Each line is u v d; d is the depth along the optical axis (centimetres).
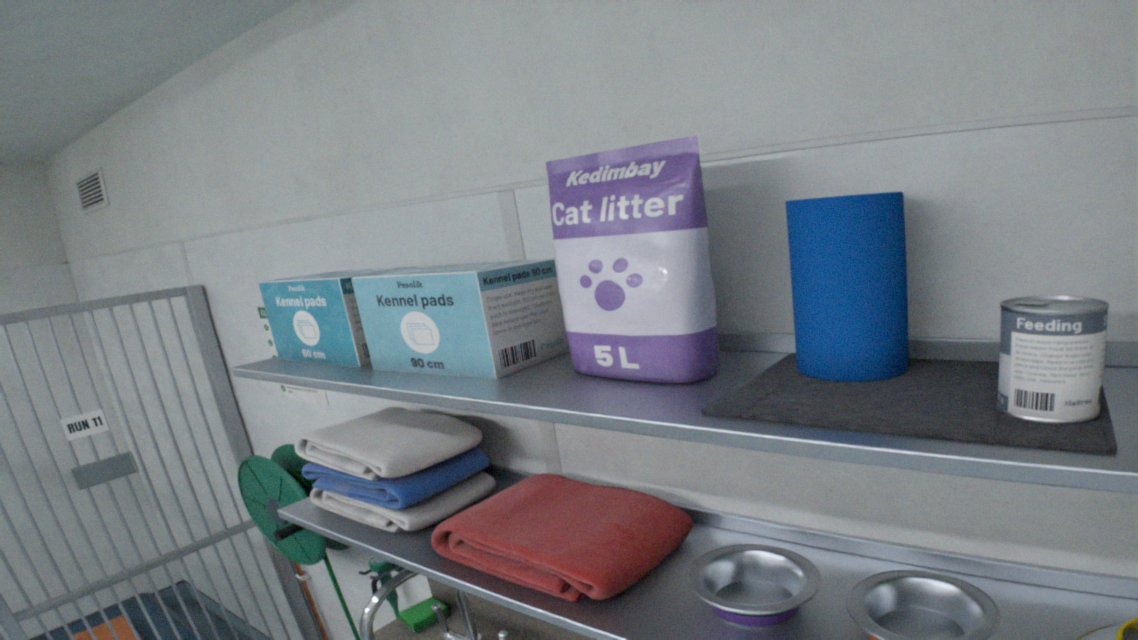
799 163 71.7
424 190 108.3
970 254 64.2
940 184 63.9
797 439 49.6
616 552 79.0
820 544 83.0
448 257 109.5
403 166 109.6
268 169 134.6
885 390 58.3
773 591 74.0
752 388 63.3
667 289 65.8
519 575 80.5
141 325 208.0
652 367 68.9
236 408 176.4
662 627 69.8
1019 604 64.9
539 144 91.7
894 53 62.5
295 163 128.1
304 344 102.0
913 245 67.2
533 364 84.6
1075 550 65.2
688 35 74.4
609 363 72.4
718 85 74.3
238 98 134.4
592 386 71.1
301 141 124.8
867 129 66.5
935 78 61.1
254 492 157.3
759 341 79.8
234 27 122.4
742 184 76.2
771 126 72.3
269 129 130.3
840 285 59.7
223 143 143.0
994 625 56.6
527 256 99.2
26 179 227.9
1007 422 46.8
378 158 112.8
